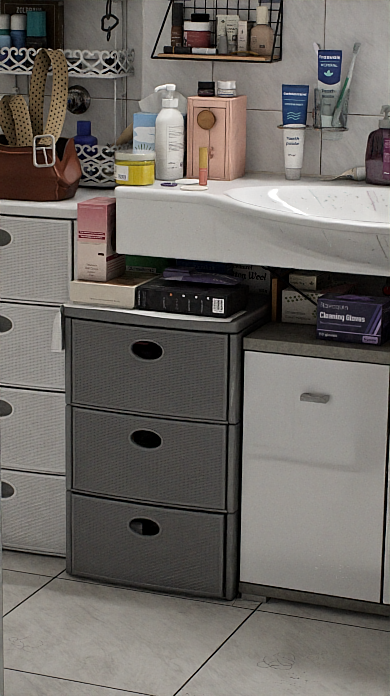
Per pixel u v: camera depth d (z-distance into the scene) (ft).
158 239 11.204
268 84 11.865
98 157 12.656
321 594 11.276
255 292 11.844
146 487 11.440
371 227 10.104
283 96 11.602
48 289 11.774
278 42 11.773
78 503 11.673
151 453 11.371
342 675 10.315
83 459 11.604
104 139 12.744
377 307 10.815
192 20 11.770
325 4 11.595
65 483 12.068
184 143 11.719
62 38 12.622
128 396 11.346
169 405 11.247
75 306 11.369
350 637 10.889
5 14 12.569
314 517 11.158
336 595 11.218
